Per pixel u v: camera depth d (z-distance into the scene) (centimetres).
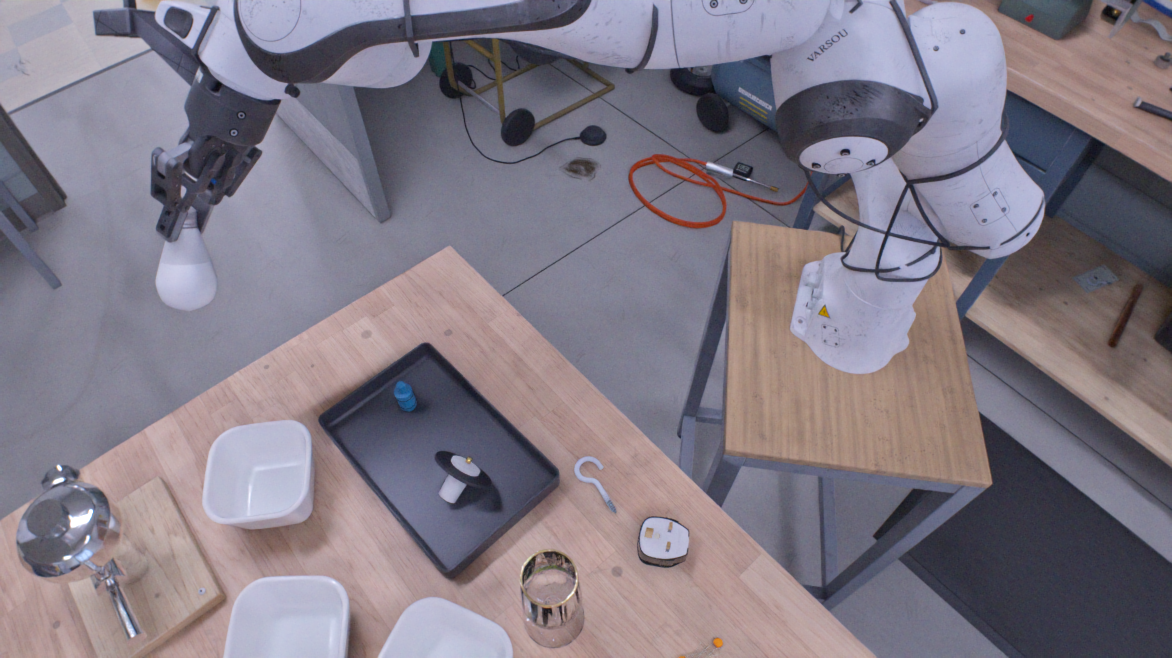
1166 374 171.2
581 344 199.8
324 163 243.2
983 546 163.1
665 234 227.1
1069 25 140.1
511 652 61.3
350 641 67.4
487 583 71.4
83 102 271.7
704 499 77.5
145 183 240.2
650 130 260.4
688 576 72.2
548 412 84.1
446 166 246.2
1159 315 183.6
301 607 67.6
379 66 51.0
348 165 218.3
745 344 103.4
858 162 50.8
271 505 74.8
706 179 242.3
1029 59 136.4
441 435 81.6
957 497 94.5
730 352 102.4
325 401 84.4
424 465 79.2
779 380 99.6
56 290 209.1
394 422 82.5
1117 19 138.2
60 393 185.9
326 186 239.3
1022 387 192.8
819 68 48.6
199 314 204.2
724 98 253.1
